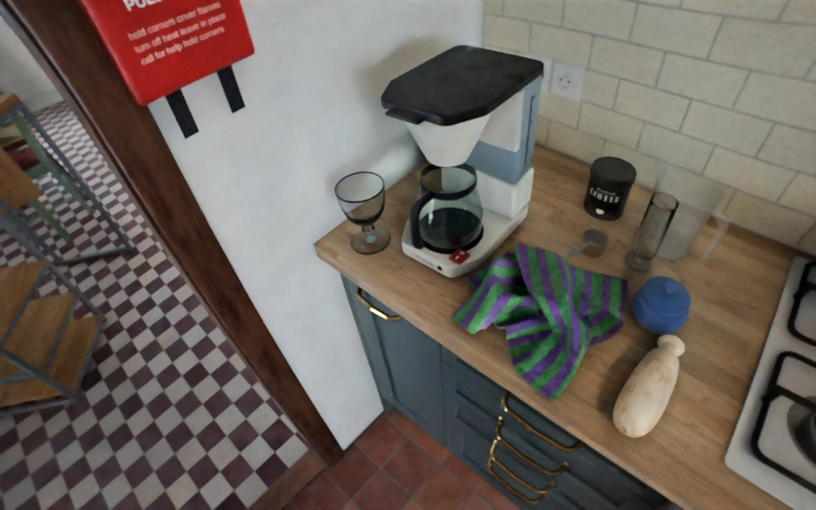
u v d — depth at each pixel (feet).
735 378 1.961
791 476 1.579
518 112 2.105
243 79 1.974
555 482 2.940
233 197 2.263
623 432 1.767
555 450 2.615
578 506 2.883
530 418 2.526
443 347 2.772
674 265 2.494
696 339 2.136
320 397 3.935
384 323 3.339
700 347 2.101
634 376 1.868
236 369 5.762
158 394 5.569
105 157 1.808
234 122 2.053
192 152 1.957
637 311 2.155
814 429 1.691
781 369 1.942
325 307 3.361
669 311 2.017
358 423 4.835
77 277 7.391
